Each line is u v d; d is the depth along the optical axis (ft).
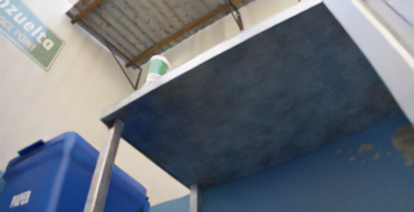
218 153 3.376
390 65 0.325
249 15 6.592
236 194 3.661
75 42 6.462
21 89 4.648
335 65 2.537
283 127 3.094
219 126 3.058
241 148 3.322
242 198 3.571
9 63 4.589
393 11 0.350
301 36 2.331
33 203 2.757
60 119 5.230
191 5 6.840
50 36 5.757
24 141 4.329
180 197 4.155
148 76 2.969
